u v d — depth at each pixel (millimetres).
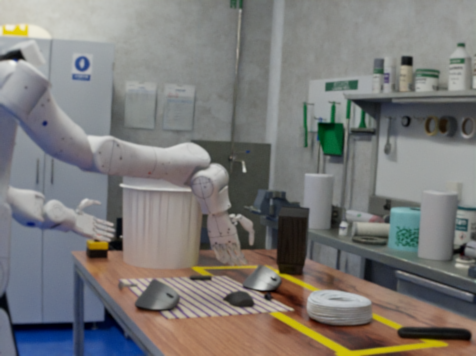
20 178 4061
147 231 2364
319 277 2410
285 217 2380
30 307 4163
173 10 4817
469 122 3278
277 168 5184
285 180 5065
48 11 4437
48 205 2194
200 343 1558
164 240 2369
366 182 4120
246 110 5142
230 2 4994
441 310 2006
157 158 1733
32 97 1419
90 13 4565
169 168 1769
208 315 1801
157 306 1806
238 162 4970
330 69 4508
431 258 2630
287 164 5040
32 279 4153
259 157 5206
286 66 5075
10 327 1654
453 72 3182
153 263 2375
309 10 4769
